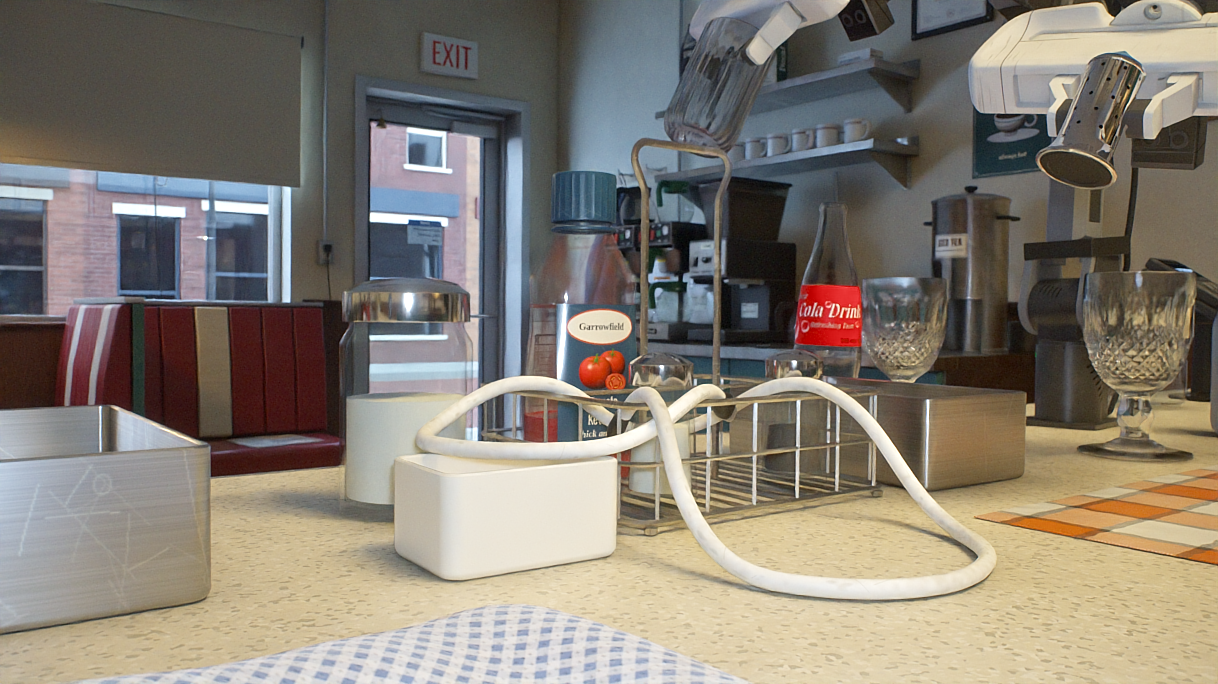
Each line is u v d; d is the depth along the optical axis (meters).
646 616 0.353
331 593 0.377
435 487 0.397
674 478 0.427
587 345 0.580
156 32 4.053
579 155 5.204
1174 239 2.788
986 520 0.524
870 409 0.605
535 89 5.270
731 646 0.321
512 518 0.406
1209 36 0.560
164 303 4.070
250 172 4.306
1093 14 0.621
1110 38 0.599
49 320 4.011
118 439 0.489
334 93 4.591
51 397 3.911
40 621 0.327
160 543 0.350
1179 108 0.544
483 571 0.399
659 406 0.456
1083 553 0.452
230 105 4.245
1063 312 0.968
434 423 0.486
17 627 0.323
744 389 0.740
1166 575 0.413
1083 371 0.963
